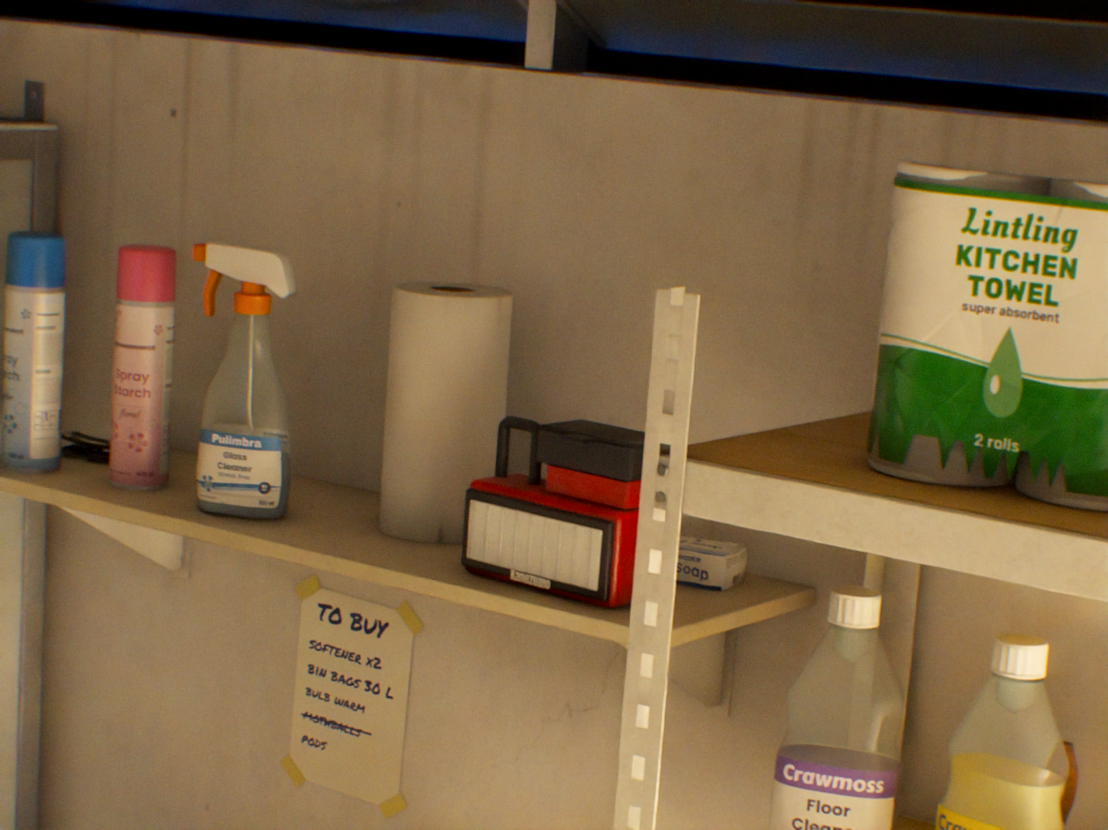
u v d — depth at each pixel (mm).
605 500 2133
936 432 1800
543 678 2465
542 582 2160
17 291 2473
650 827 1905
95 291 2738
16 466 2509
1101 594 1673
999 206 1753
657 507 1864
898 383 1812
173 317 2455
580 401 2394
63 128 2732
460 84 2423
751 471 1822
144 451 2461
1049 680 2157
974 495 1784
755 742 2336
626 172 2329
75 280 2753
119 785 2823
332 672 2617
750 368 2283
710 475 1834
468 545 2205
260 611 2665
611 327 2363
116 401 2458
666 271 2320
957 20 2140
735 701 2342
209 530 2333
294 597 2635
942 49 2204
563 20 2406
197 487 2386
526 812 2500
